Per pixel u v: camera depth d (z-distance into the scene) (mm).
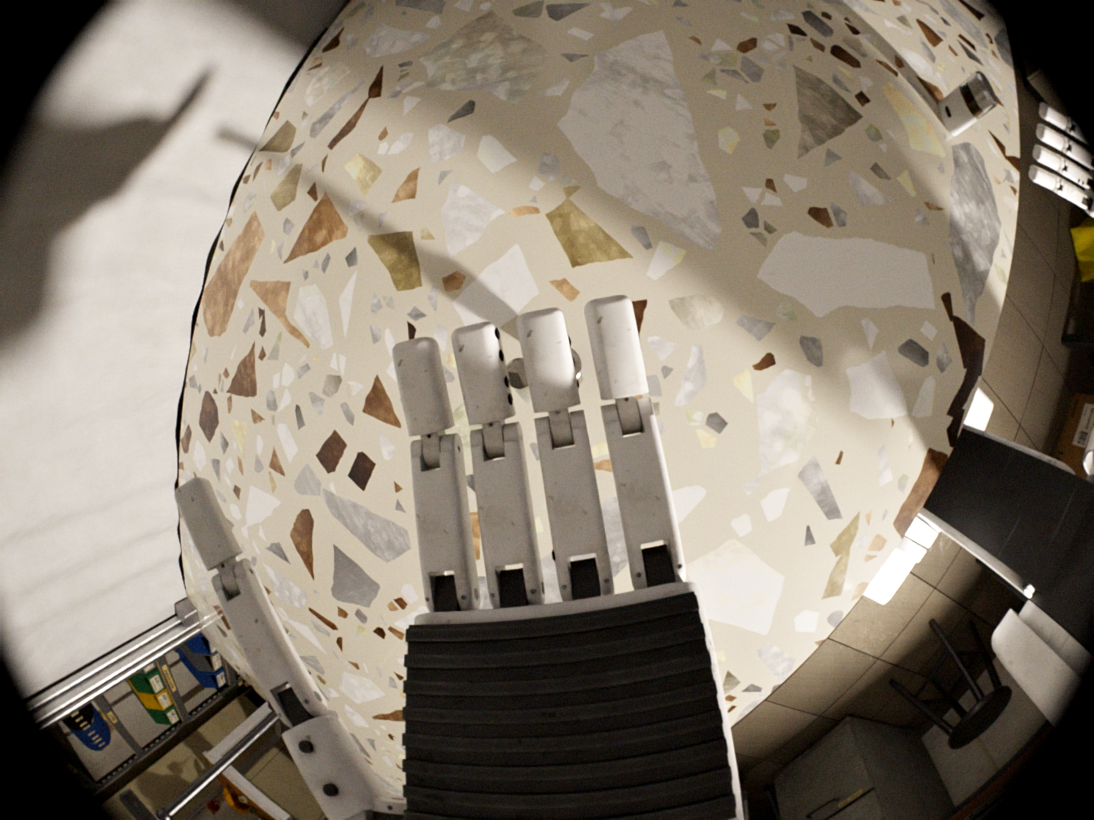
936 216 183
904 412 215
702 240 237
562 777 58
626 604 87
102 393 260
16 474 144
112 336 254
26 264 112
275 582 384
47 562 185
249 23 192
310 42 276
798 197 215
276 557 375
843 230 210
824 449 235
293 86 292
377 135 277
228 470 377
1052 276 554
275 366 333
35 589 158
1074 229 421
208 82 204
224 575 91
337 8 263
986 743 446
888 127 181
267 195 313
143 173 204
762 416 244
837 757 818
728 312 240
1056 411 618
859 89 180
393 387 302
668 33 211
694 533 265
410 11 251
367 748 413
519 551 105
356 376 309
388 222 285
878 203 198
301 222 306
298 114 294
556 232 258
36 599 157
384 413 307
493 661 80
